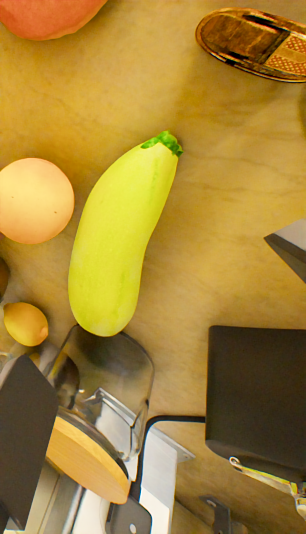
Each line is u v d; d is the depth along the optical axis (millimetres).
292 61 99
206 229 182
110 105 178
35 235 192
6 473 64
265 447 138
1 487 62
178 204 184
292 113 132
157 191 154
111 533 244
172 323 237
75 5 137
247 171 153
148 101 165
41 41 184
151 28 147
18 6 150
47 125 213
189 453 311
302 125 131
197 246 191
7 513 60
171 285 219
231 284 190
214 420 159
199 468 318
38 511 383
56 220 188
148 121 170
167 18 141
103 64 169
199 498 345
